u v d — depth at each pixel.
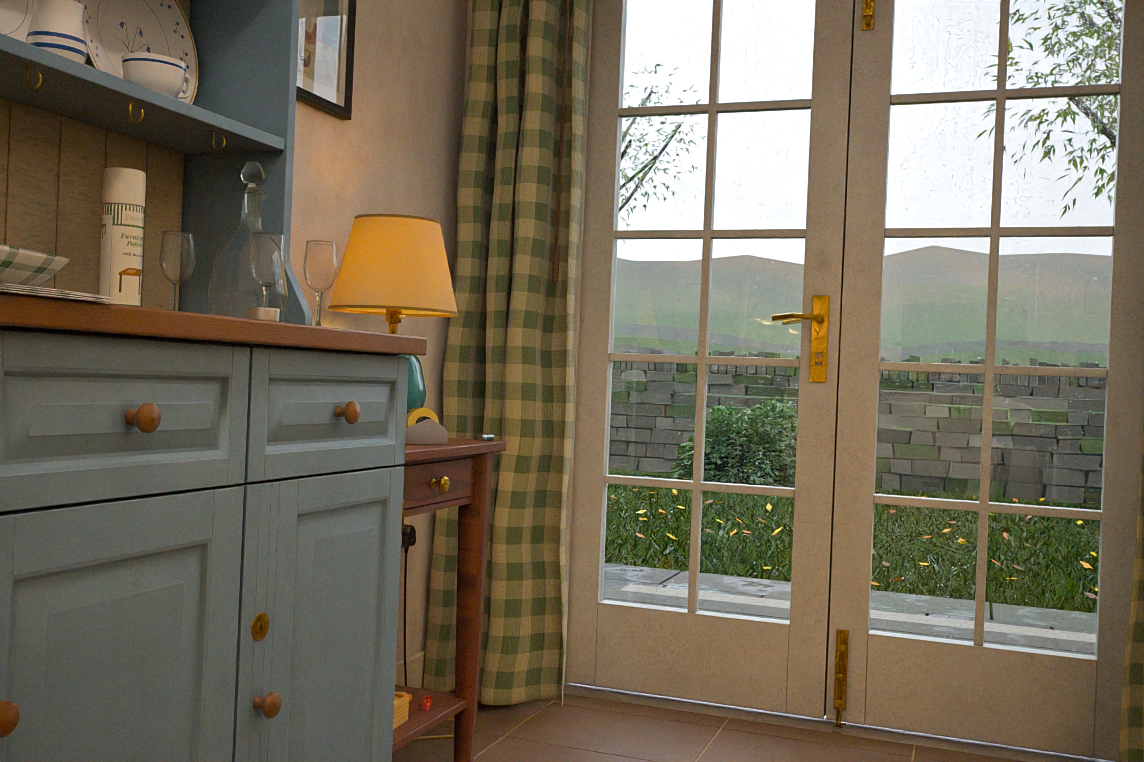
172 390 1.298
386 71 2.618
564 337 2.839
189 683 1.348
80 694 1.176
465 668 2.379
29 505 1.102
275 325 1.432
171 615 1.305
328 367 1.596
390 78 2.637
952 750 2.649
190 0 1.946
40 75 1.394
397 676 2.751
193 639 1.353
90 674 1.188
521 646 2.766
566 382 2.765
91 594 1.188
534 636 2.805
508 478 2.750
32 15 1.594
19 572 1.093
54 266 1.148
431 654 2.854
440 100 2.881
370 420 1.715
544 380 2.830
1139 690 2.372
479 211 2.852
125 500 1.229
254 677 1.459
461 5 2.975
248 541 1.435
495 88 2.903
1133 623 2.351
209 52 1.931
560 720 2.750
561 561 2.764
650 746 2.583
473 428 2.913
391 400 1.783
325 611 1.616
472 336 2.874
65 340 1.136
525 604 2.777
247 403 1.422
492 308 2.810
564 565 2.784
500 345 2.794
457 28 2.957
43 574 1.125
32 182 1.637
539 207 2.763
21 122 1.615
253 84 1.899
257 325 1.397
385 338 1.699
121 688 1.233
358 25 2.495
